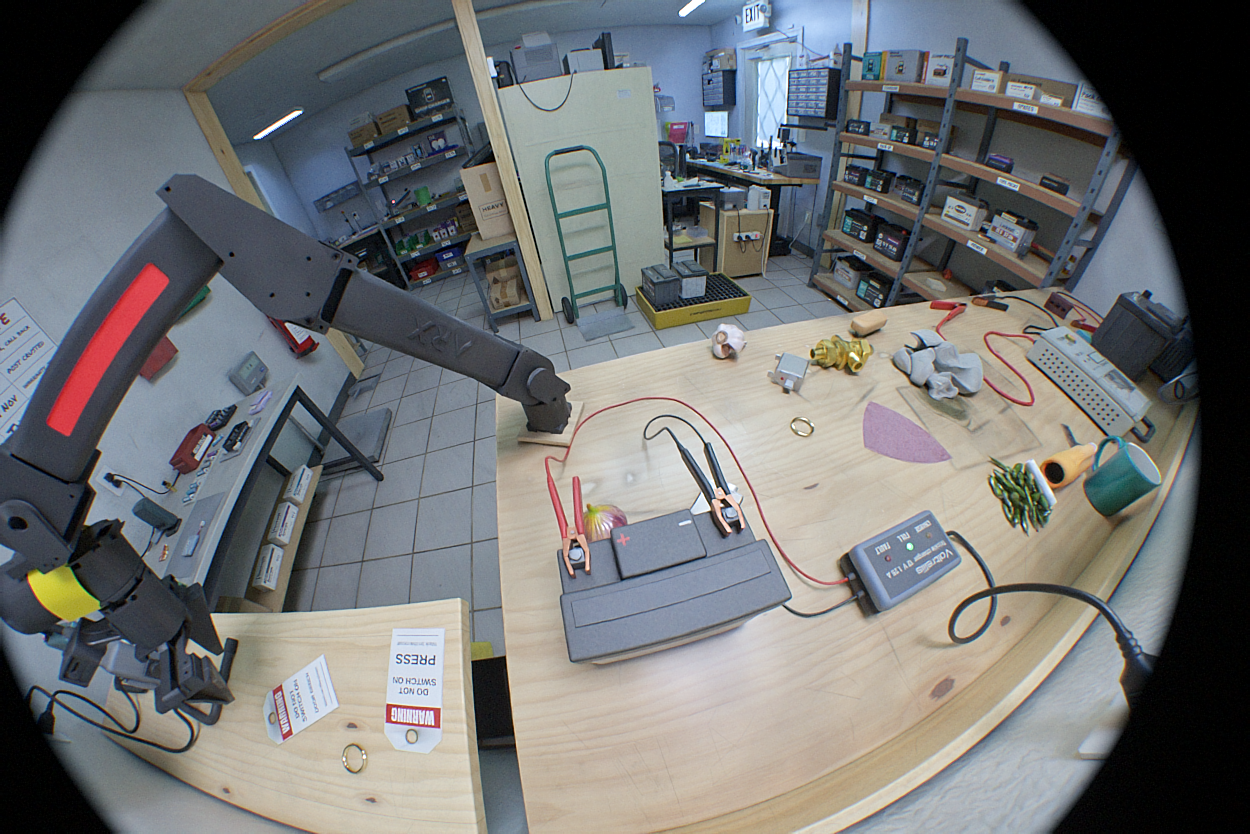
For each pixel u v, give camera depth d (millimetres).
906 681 197
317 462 1856
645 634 184
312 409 1245
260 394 1053
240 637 320
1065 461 219
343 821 178
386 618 333
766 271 2555
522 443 480
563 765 220
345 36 1135
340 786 203
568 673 277
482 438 1772
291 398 1131
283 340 1699
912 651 211
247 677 281
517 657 293
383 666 295
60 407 72
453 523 1447
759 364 507
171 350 893
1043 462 250
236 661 295
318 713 255
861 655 227
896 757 139
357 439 1846
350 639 318
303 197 2889
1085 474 227
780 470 378
